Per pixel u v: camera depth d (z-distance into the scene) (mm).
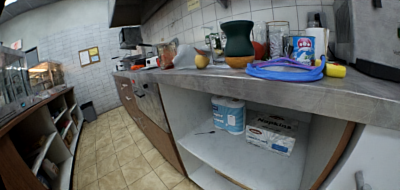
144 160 1085
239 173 442
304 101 141
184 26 1132
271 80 166
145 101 758
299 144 516
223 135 695
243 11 715
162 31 1426
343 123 147
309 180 243
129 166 988
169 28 1307
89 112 1915
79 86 1830
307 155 422
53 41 1108
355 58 205
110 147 1243
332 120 217
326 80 140
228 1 749
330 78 148
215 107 708
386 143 64
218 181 743
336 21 323
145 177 884
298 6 486
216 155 555
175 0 1083
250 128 557
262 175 412
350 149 124
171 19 1229
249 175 424
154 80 448
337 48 360
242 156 528
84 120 1977
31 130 399
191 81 290
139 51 1685
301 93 141
